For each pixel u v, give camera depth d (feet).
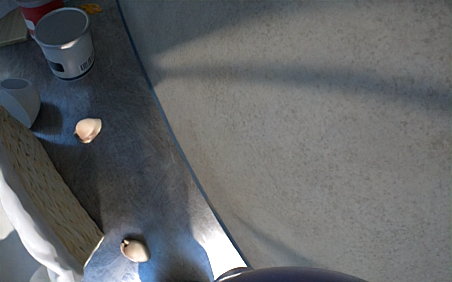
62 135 0.854
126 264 0.828
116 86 1.119
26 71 0.775
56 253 0.288
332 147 0.422
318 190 0.503
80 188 0.837
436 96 0.205
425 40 0.187
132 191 0.993
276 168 0.612
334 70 0.348
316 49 0.358
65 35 0.681
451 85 0.177
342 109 0.368
